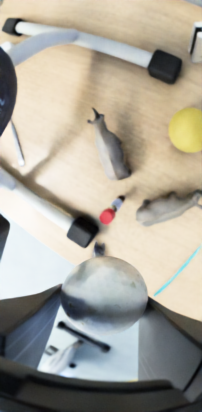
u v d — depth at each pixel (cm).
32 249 142.5
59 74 39.3
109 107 36.3
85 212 40.2
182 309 34.0
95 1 34.6
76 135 39.2
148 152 34.6
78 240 36.6
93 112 37.5
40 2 39.3
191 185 32.2
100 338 131.0
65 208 41.8
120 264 8.3
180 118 26.5
